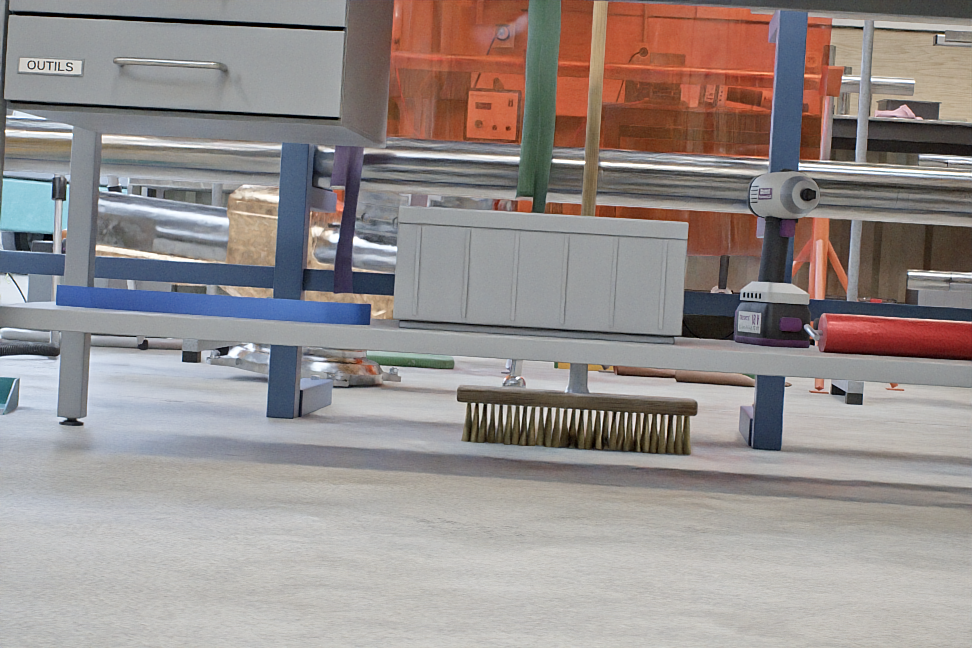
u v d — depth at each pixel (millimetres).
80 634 1598
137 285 6221
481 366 6266
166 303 3032
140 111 2882
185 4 2856
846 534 2545
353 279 3831
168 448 3125
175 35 2858
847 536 2525
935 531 2631
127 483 2633
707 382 6001
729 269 8533
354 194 3721
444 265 2963
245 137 3281
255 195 4935
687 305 3790
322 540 2214
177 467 2862
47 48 2871
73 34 2868
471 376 5668
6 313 2924
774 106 3754
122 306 3046
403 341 2886
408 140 3896
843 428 4461
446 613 1798
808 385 6292
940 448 4048
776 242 3200
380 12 3189
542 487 2888
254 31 2850
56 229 5532
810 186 3127
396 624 1728
